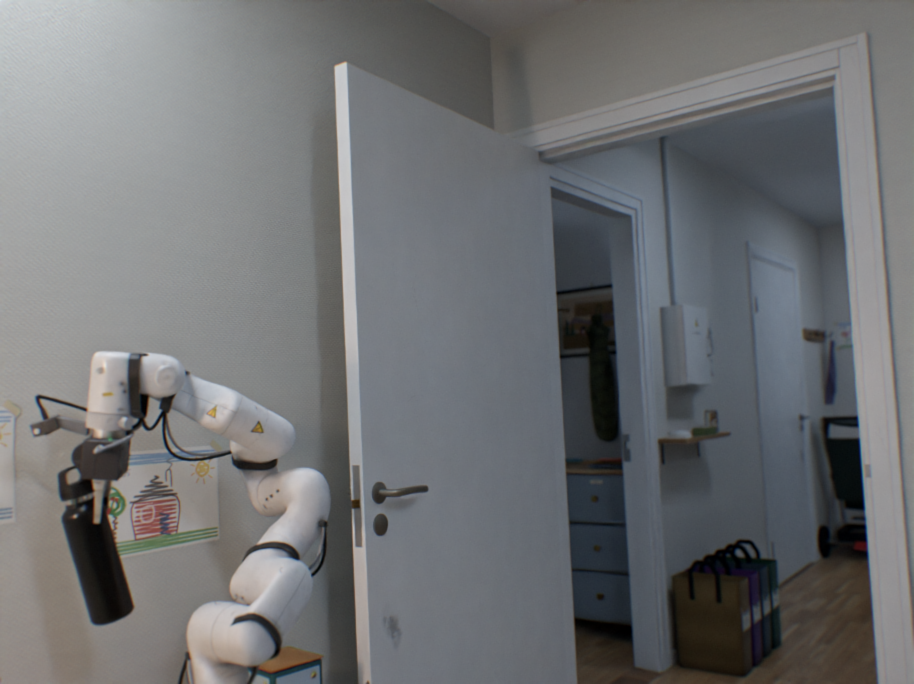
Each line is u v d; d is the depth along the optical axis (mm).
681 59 2483
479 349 2379
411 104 2193
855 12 2192
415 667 2037
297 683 1747
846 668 3604
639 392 3733
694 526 4100
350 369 1958
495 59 2897
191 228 1855
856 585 5096
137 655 1676
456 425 2257
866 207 2156
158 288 1776
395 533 2011
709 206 4618
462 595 2223
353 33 2338
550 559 2632
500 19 2780
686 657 3702
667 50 2510
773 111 3823
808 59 2251
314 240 2157
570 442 4839
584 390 4790
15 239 1541
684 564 3965
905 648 2077
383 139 2084
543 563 2594
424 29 2608
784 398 5537
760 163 4689
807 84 2284
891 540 2106
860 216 2165
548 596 2604
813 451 6031
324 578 2099
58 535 1565
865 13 2178
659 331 3928
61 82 1635
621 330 3809
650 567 3685
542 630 2559
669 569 3820
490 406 2405
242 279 1959
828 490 6301
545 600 2587
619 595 4125
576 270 4837
